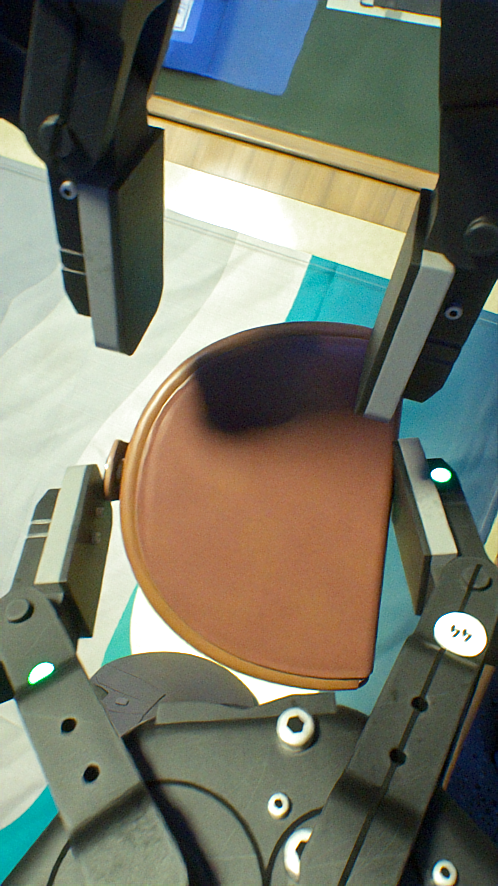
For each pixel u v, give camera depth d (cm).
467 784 125.2
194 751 10.3
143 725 10.9
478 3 6.3
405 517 14.4
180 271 43.8
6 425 46.4
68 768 9.7
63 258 11.5
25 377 46.2
